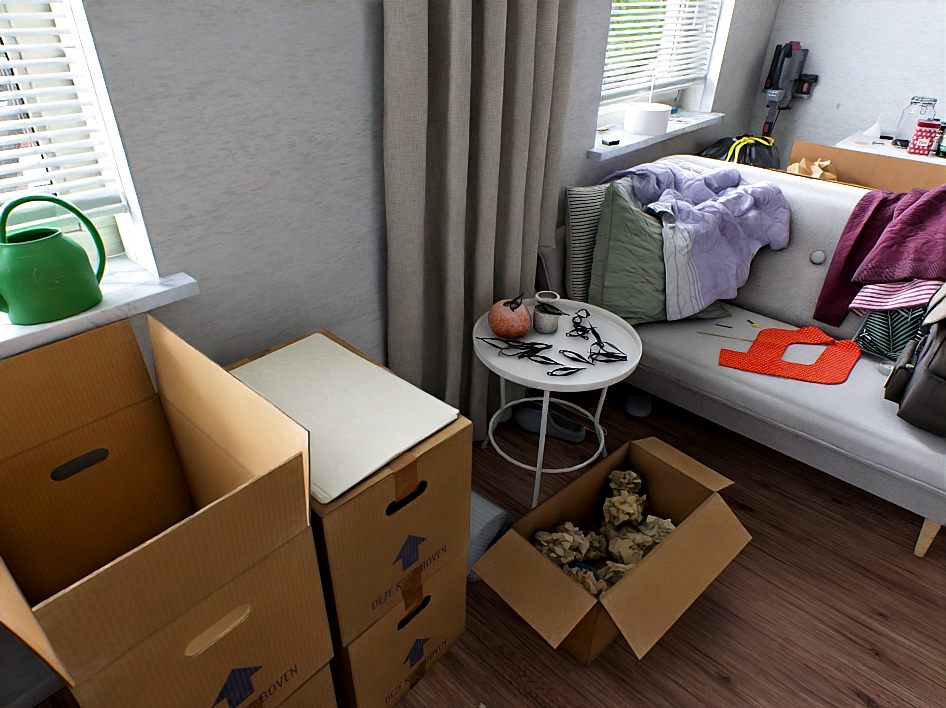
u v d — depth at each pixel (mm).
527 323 1604
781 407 1586
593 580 1384
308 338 1300
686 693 1328
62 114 1071
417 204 1441
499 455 1978
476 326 1650
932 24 2528
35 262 944
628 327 1666
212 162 1136
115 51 956
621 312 1857
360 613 1050
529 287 1914
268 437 876
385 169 1394
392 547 1044
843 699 1325
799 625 1476
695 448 2031
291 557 859
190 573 718
